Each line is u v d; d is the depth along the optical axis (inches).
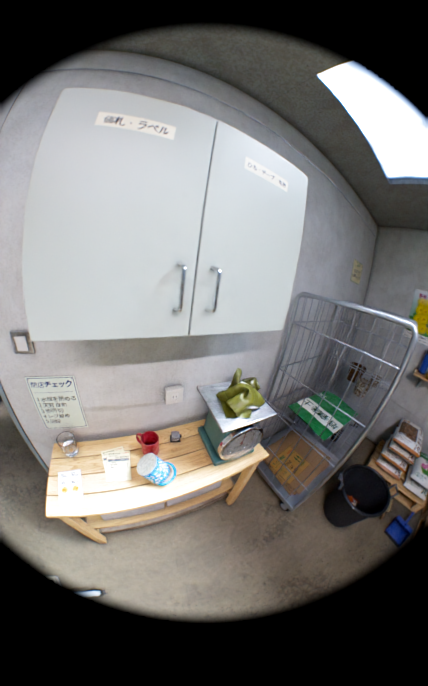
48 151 6.54
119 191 10.10
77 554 14.69
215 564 20.04
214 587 14.00
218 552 23.21
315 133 23.10
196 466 25.51
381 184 29.22
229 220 14.58
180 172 11.37
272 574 16.15
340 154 26.42
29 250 8.54
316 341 51.00
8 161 9.15
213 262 15.29
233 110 18.50
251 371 39.91
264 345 38.95
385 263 54.06
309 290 40.74
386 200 34.73
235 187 13.69
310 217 33.40
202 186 12.50
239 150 12.46
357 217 43.74
